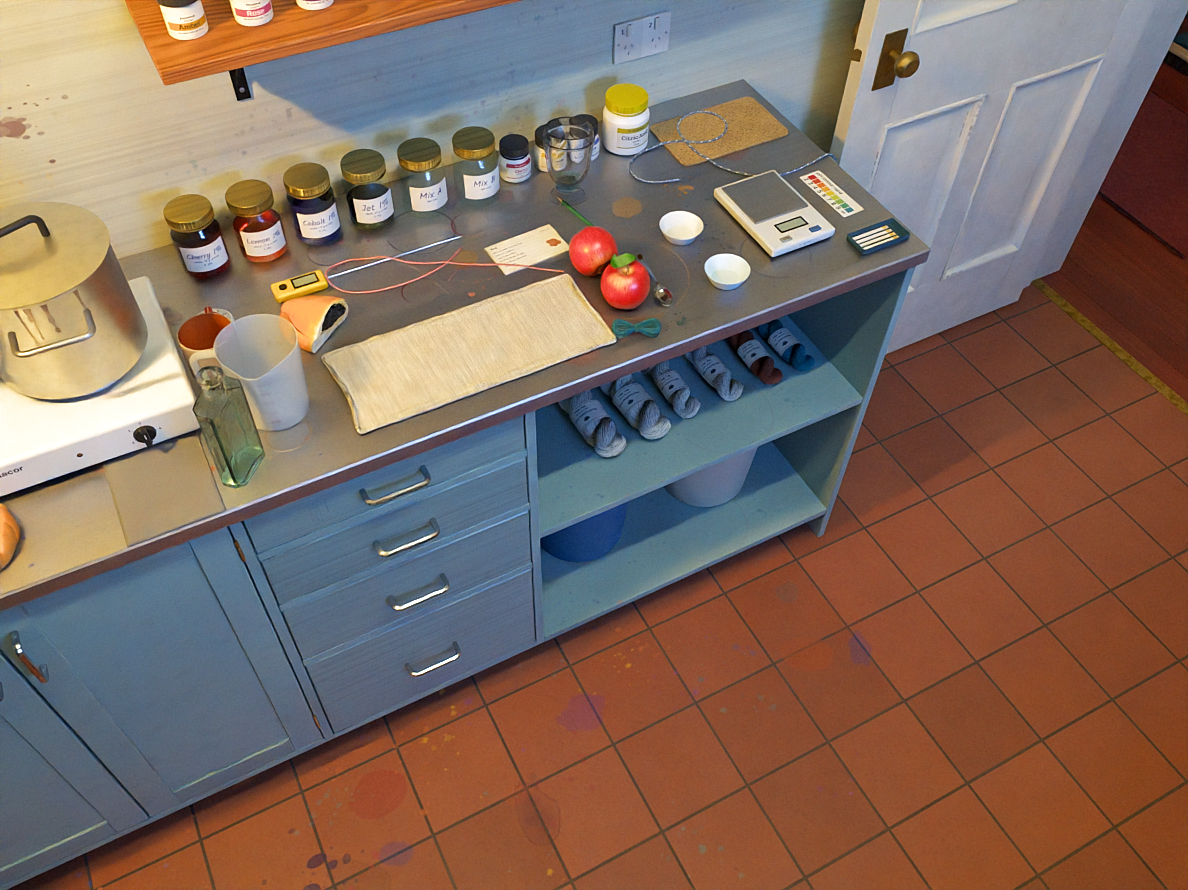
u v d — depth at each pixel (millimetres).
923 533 2472
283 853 1976
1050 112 2408
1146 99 3656
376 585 1712
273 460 1441
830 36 2119
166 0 1319
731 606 2335
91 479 1415
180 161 1639
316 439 1466
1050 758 2123
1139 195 3306
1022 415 2717
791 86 2166
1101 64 2352
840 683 2220
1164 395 2768
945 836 2018
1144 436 2678
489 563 1833
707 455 1970
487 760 2098
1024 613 2338
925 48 2041
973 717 2176
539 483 1920
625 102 1840
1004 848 2006
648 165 1891
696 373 2106
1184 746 2145
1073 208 2866
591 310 1630
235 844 1985
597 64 1889
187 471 1423
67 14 1414
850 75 2036
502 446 1606
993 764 2112
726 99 2032
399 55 1689
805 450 2360
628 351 1588
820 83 2201
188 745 1794
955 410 2724
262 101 1633
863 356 2020
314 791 2052
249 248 1671
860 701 2194
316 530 1538
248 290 1660
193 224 1591
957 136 2312
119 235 1679
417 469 1546
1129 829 2035
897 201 2368
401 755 2101
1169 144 3485
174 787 1871
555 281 1679
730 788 2070
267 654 1703
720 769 2094
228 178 1699
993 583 2387
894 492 2549
